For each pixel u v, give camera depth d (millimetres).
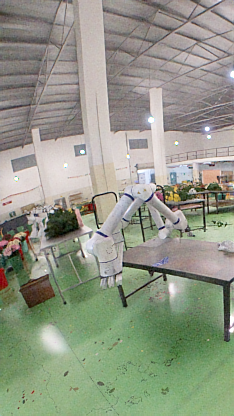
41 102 5918
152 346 2017
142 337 2113
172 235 4951
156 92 7552
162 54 5362
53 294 2841
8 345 2030
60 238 2327
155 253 2135
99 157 4328
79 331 2198
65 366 1809
